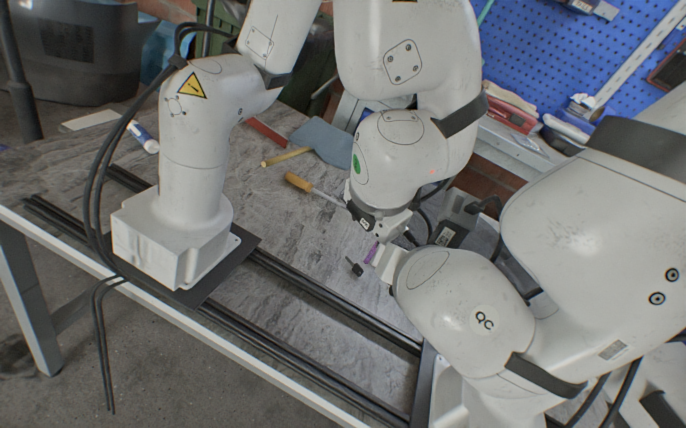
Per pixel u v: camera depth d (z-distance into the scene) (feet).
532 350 0.739
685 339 0.759
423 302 0.748
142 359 3.345
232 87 1.182
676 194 0.541
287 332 1.630
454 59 0.879
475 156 6.259
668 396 0.873
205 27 1.309
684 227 0.551
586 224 0.599
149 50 6.890
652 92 4.841
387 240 1.365
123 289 1.635
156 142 2.191
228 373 3.556
